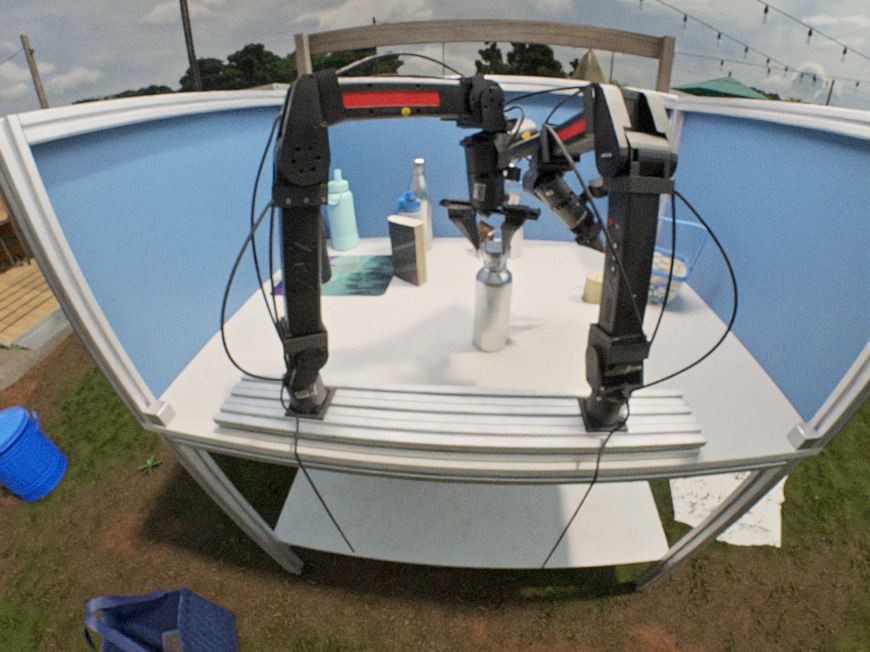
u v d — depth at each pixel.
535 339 0.745
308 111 0.305
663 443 0.460
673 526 1.168
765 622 0.787
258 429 0.508
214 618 0.795
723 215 0.769
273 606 0.957
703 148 0.820
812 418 0.453
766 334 0.627
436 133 1.042
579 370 0.660
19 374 1.882
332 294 0.921
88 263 0.422
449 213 0.560
